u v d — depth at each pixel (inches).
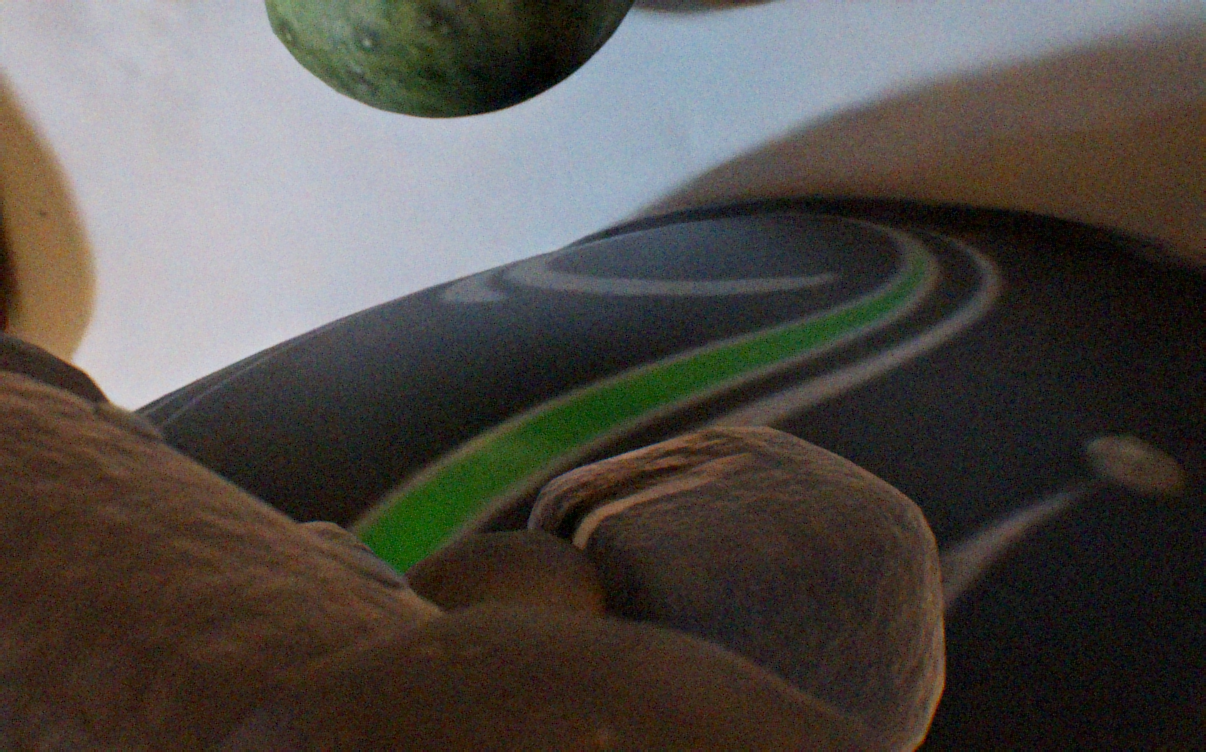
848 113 10.92
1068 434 7.87
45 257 16.00
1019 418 7.94
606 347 8.56
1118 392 8.27
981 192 10.71
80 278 15.88
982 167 10.62
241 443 8.31
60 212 15.56
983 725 6.36
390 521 7.37
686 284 9.35
